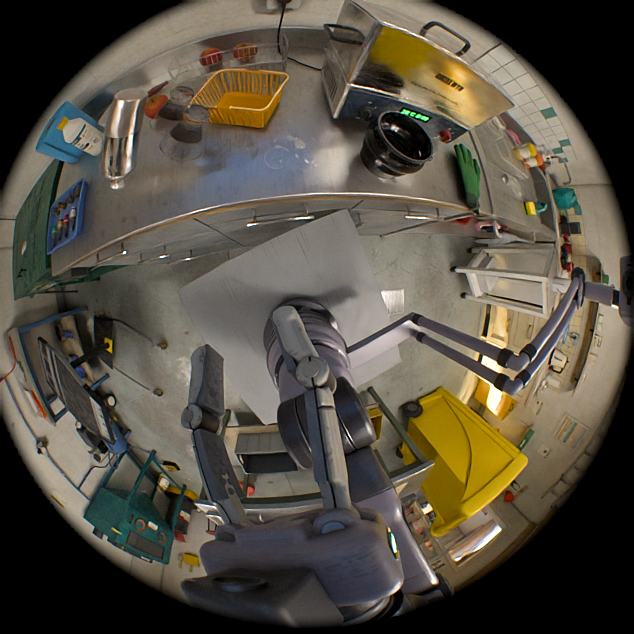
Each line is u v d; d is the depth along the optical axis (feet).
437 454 3.193
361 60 0.404
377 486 0.414
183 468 4.801
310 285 1.698
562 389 2.062
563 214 1.597
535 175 1.611
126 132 0.450
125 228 0.936
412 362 4.994
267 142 0.986
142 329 3.791
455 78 0.322
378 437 4.201
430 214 1.910
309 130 1.001
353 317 1.808
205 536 3.512
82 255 0.873
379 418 4.112
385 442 5.603
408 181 1.156
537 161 0.959
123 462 3.557
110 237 0.918
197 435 0.181
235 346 1.706
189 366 4.138
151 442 4.418
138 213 0.937
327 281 1.711
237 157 0.982
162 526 2.171
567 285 1.377
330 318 1.620
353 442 0.522
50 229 0.626
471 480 1.948
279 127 0.970
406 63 0.353
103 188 0.806
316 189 1.096
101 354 3.258
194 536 3.288
